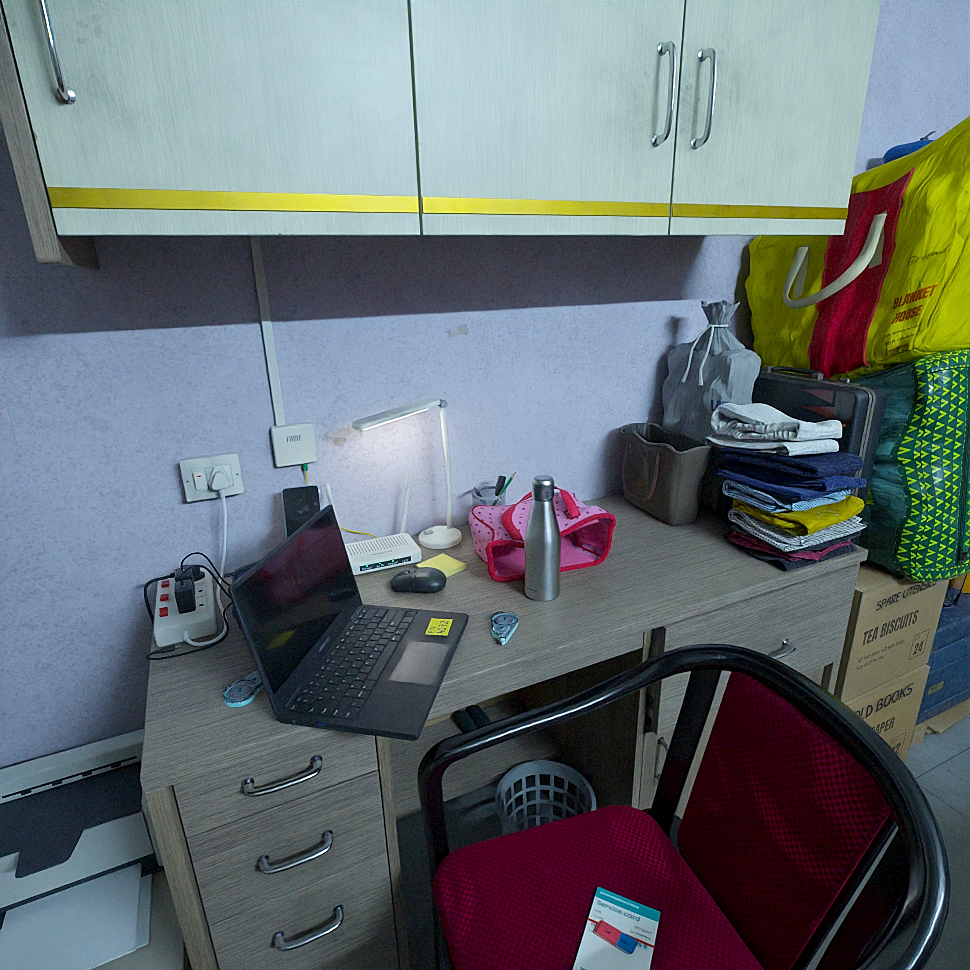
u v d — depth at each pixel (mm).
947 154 1153
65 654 1200
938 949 1251
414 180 855
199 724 847
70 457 1106
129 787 1147
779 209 1149
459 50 830
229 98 736
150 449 1158
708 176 1062
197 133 732
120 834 1076
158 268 1079
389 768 959
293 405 1248
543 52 879
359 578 1244
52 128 675
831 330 1419
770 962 811
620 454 1657
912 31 1661
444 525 1485
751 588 1172
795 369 1519
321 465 1310
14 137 664
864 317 1354
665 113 991
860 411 1303
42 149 676
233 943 929
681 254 1550
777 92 1072
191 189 746
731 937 829
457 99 847
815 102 1114
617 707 1249
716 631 1158
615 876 907
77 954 984
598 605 1120
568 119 924
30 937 1011
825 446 1262
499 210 917
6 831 1057
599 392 1567
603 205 989
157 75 700
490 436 1467
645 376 1616
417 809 1371
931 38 1698
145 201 728
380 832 990
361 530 1395
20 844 1019
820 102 1119
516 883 901
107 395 1102
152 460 1165
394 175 841
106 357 1085
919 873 641
